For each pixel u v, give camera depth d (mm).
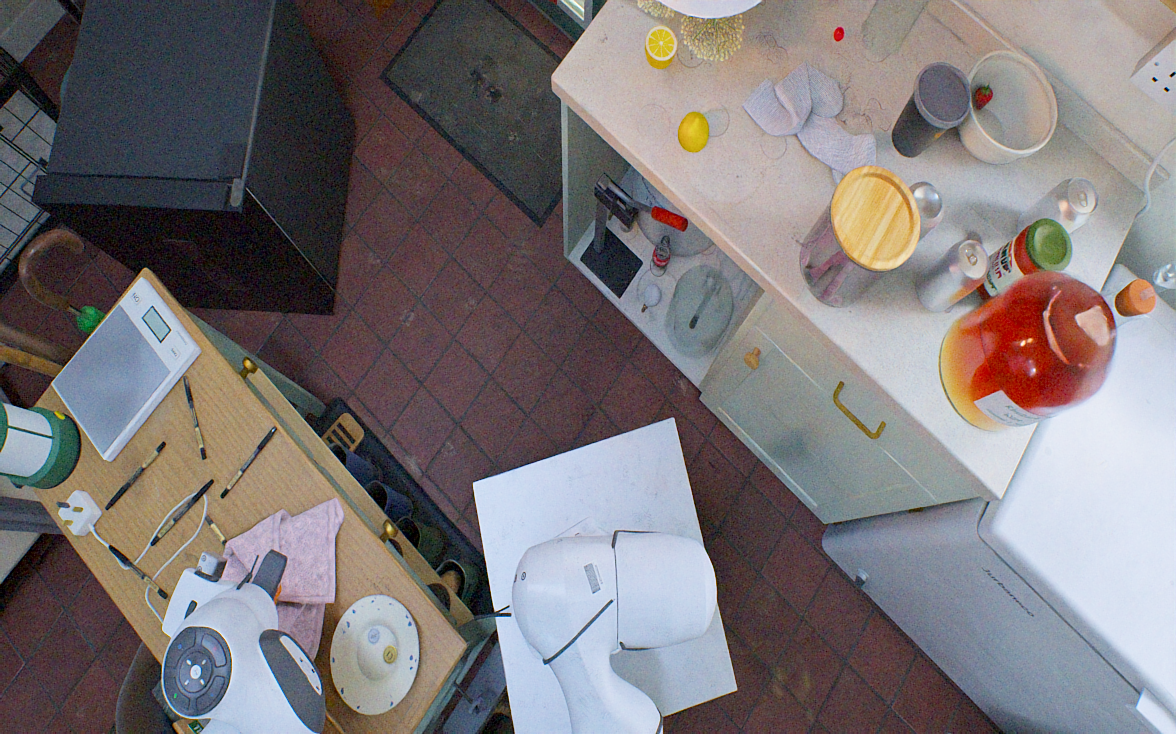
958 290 1020
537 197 2130
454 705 1814
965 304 1114
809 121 1181
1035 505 1092
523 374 2012
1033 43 1145
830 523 1868
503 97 2207
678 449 1162
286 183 1676
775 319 1224
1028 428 1069
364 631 1015
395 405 1992
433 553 1749
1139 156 1122
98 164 1477
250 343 2032
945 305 1072
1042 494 1096
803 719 1808
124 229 1550
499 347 2030
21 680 1822
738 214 1148
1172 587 1064
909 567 1470
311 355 2024
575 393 2001
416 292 2068
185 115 1503
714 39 1109
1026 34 1144
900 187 980
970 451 1061
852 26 1230
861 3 1241
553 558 761
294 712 678
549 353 2027
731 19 1232
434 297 2064
